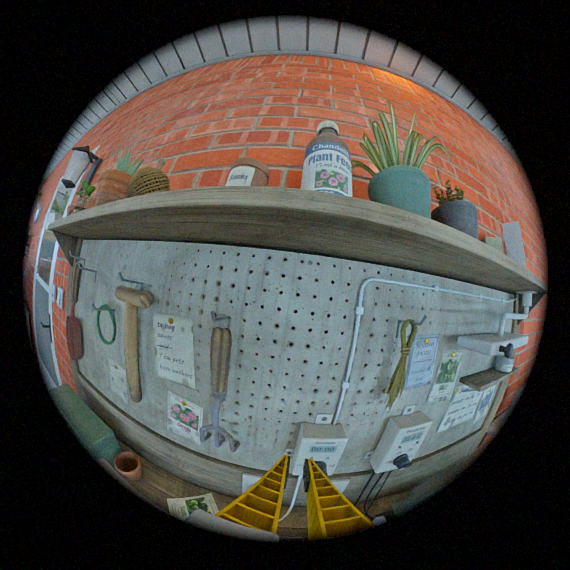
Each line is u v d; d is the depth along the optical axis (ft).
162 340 0.766
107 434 0.469
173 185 1.005
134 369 0.672
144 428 0.689
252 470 0.649
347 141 0.977
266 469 0.660
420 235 0.382
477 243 0.353
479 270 0.486
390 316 0.730
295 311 0.879
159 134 1.111
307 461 0.231
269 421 0.703
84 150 0.813
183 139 1.073
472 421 0.572
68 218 0.473
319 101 1.043
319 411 0.699
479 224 0.874
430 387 0.668
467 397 0.618
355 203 0.383
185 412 0.718
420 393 0.670
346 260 0.767
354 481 0.580
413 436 0.520
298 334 0.745
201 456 0.664
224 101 1.105
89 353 0.787
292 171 0.962
